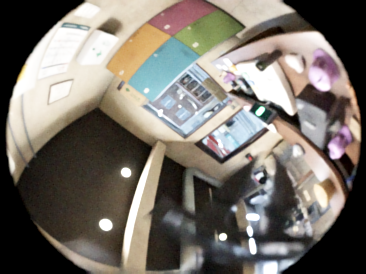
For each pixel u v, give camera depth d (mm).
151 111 1946
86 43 383
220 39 864
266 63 221
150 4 368
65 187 623
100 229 598
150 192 1264
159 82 1210
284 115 527
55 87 436
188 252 776
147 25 735
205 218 62
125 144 1840
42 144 549
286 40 109
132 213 950
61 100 653
